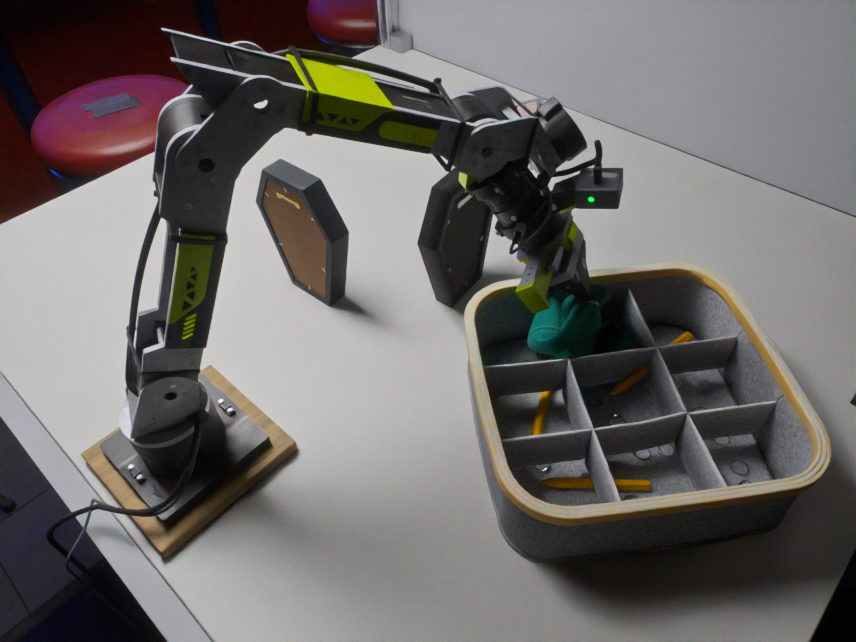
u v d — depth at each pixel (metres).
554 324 0.767
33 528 1.559
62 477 0.750
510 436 0.759
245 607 0.639
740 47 0.999
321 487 0.727
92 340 0.895
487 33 1.324
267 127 0.482
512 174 0.616
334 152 1.205
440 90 0.578
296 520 0.700
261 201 0.863
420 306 0.919
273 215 0.870
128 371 0.649
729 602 0.627
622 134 1.215
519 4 1.231
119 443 0.739
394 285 0.951
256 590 0.650
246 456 0.725
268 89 0.463
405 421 0.784
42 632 1.393
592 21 1.146
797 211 1.039
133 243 1.039
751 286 0.925
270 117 0.478
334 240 0.808
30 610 1.426
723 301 0.777
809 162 1.026
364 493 0.720
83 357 0.873
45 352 0.882
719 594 0.632
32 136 1.331
